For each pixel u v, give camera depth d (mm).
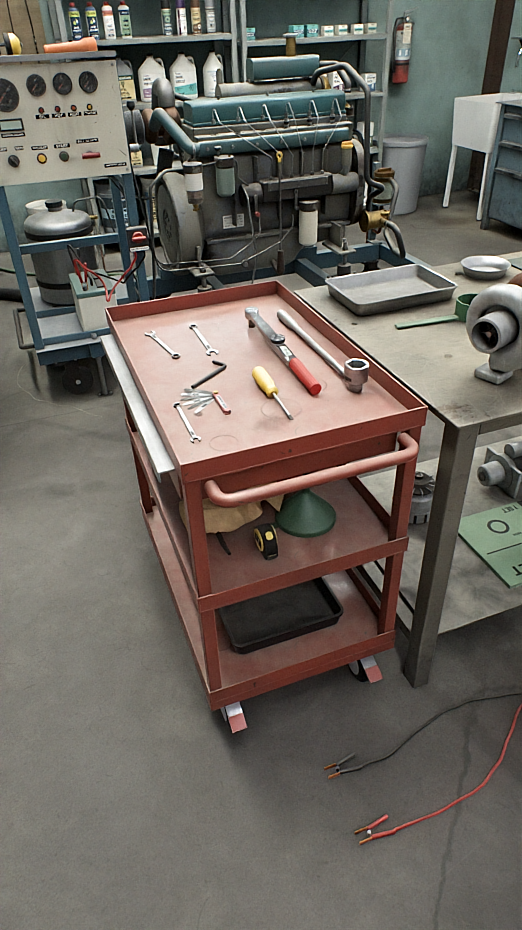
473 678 1783
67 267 3206
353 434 1211
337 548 1473
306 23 5023
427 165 6023
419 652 1670
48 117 2431
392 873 1394
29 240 3180
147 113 3056
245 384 1422
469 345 1498
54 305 3333
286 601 1766
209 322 1711
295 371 1418
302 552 1466
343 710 1714
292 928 1318
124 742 1661
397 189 3675
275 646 1647
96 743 1661
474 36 5536
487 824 1470
